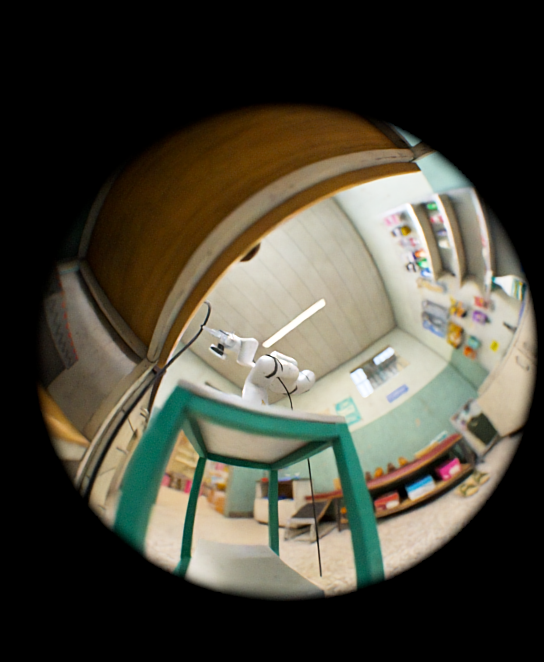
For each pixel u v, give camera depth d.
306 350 2.210
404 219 0.495
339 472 0.149
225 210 0.122
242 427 0.157
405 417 1.062
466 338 0.528
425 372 1.160
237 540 0.290
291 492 1.201
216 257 0.163
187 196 0.089
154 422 0.095
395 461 0.810
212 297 1.659
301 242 1.331
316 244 1.343
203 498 1.489
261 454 0.327
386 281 1.480
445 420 0.650
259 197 0.100
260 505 0.923
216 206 0.115
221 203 0.113
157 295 0.182
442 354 1.012
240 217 0.115
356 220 1.025
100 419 0.069
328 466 1.271
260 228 0.147
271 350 2.185
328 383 2.339
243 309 1.795
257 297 1.714
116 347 0.188
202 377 2.032
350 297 1.734
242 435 0.238
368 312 1.857
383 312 1.849
